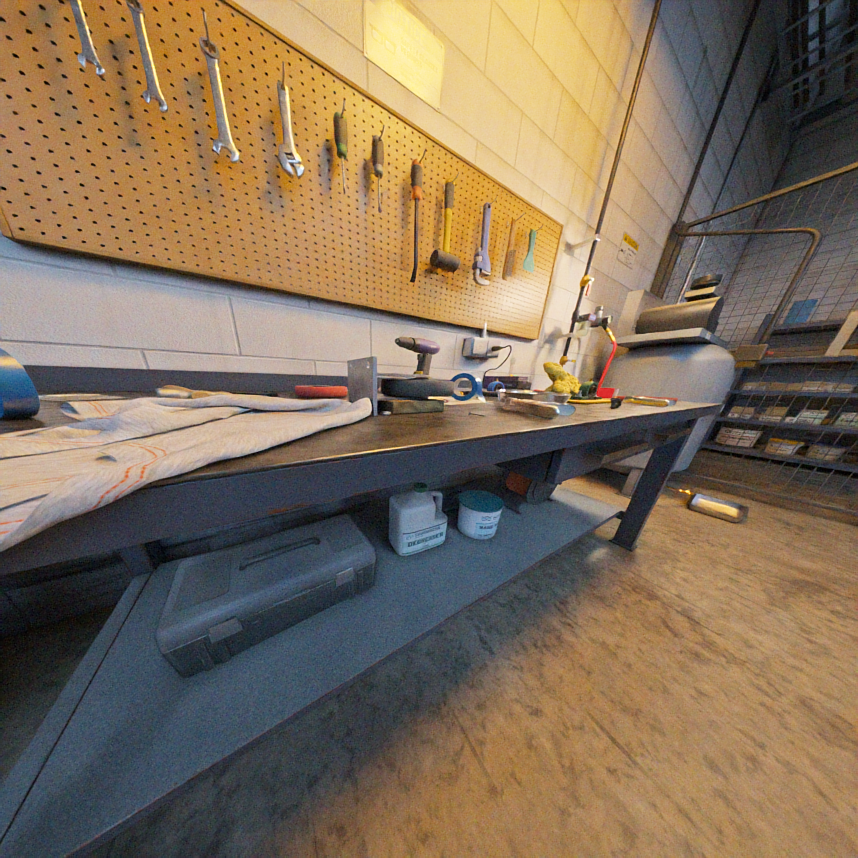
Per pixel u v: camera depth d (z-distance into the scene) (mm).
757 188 2226
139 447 143
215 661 456
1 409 219
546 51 850
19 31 391
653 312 1342
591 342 1647
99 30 424
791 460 2298
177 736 368
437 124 755
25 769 334
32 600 645
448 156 778
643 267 1667
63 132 438
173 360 629
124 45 440
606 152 1148
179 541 776
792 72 1705
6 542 80
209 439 170
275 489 141
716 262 2318
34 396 226
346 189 673
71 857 278
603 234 1335
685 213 1713
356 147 654
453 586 652
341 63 605
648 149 1291
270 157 579
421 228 834
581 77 952
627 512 1057
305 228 656
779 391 2297
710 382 1278
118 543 112
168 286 582
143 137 482
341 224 694
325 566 533
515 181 956
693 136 1457
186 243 557
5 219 436
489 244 962
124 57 444
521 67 826
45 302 502
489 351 1112
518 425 285
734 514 1400
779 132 2064
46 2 394
